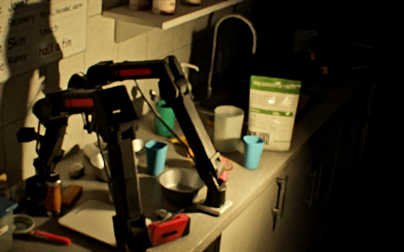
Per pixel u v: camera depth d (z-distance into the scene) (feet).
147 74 6.406
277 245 8.971
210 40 10.078
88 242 5.912
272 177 7.538
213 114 8.975
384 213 13.002
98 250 5.809
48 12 6.493
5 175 6.186
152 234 5.885
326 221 11.273
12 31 6.090
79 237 5.973
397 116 16.118
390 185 14.171
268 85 7.882
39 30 6.440
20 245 5.754
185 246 5.991
